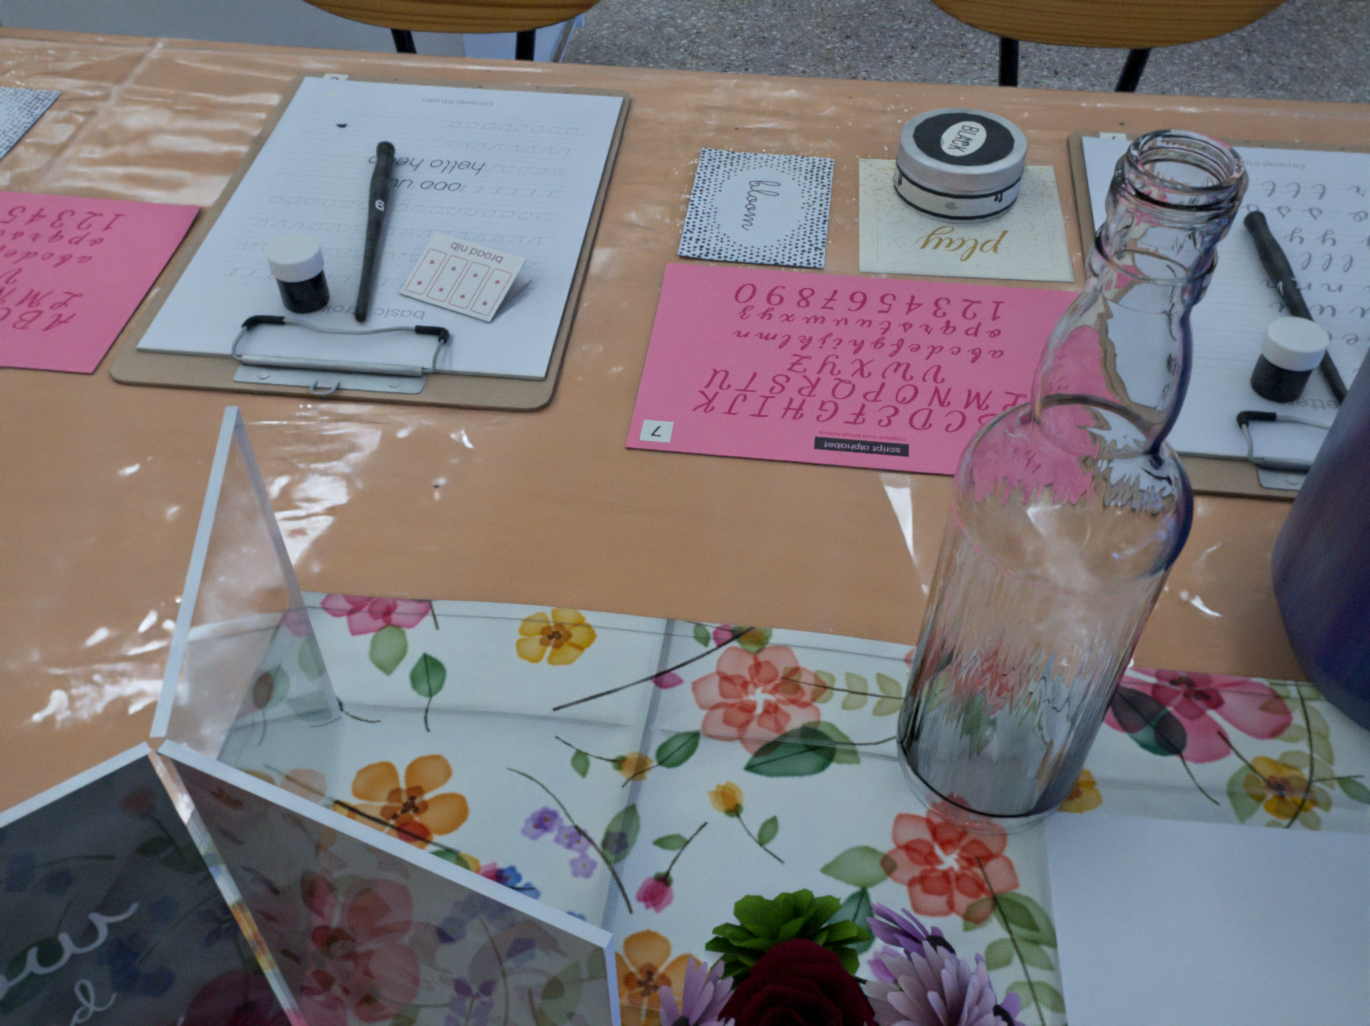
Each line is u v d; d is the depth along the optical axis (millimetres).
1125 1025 460
